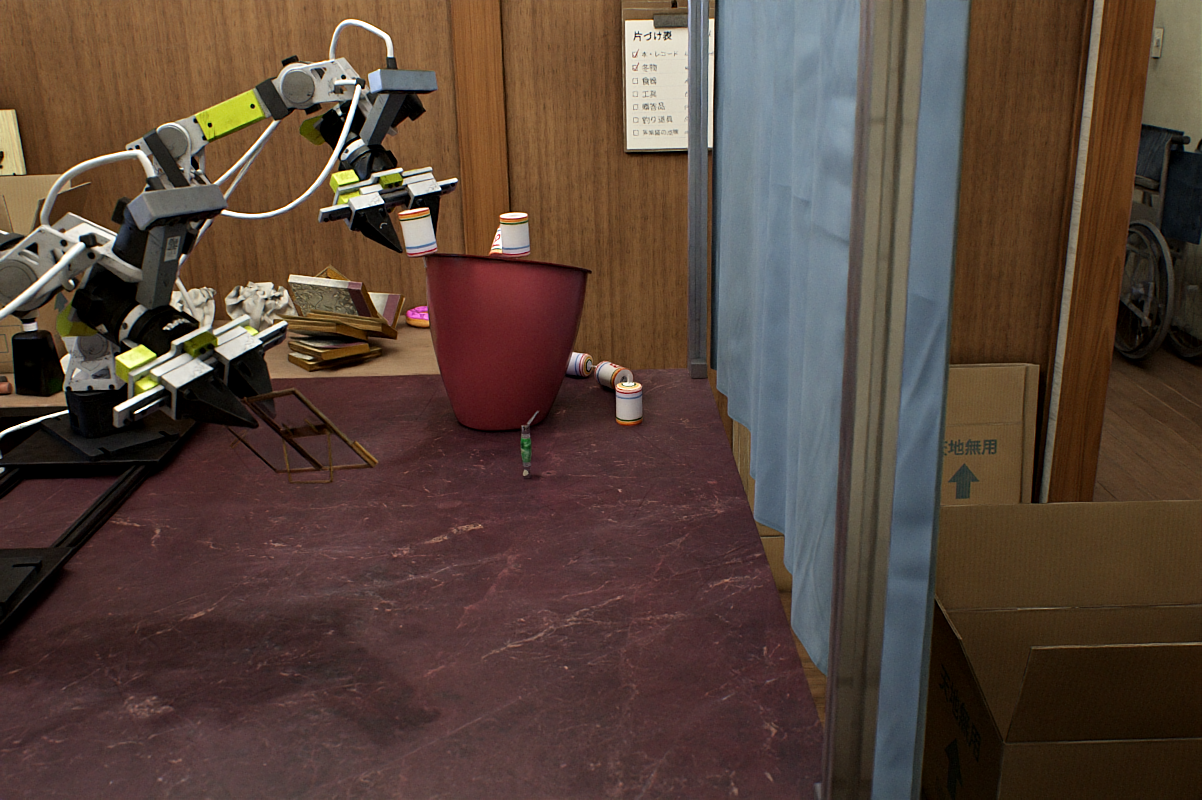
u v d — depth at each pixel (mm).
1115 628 1834
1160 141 4688
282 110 1441
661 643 1084
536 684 1021
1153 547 1804
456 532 1329
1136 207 4808
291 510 1398
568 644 1086
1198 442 3875
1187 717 1464
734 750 923
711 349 1915
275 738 950
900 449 757
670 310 2801
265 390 1037
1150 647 1391
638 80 2601
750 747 926
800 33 1061
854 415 681
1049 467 2899
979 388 2836
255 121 1450
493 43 2569
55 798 878
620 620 1127
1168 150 4523
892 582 789
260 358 1052
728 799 865
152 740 950
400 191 1463
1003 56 2615
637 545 1287
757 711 974
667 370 1920
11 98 2601
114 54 2574
